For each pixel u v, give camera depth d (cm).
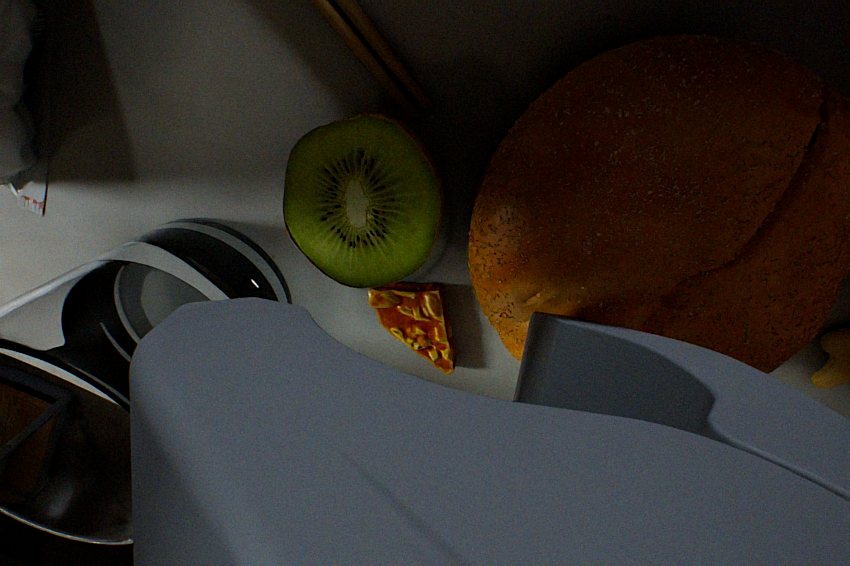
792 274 12.4
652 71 11.3
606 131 11.6
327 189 14.6
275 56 16.1
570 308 13.8
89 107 17.8
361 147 14.0
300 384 5.1
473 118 16.3
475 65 15.5
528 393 12.6
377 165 14.2
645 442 5.0
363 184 14.4
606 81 11.6
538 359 12.1
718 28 14.2
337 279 15.8
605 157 11.9
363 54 15.3
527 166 12.6
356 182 14.4
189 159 18.3
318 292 20.6
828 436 5.8
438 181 14.2
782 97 11.0
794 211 11.7
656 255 12.6
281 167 18.0
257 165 18.1
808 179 11.5
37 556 185.9
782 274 12.4
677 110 11.2
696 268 12.5
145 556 5.1
